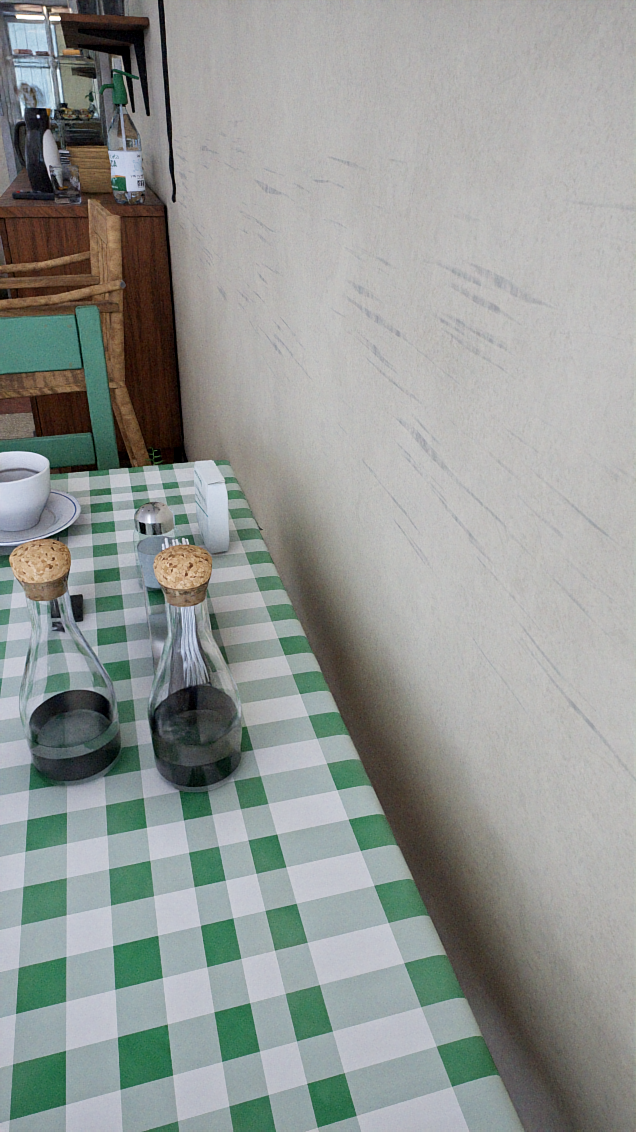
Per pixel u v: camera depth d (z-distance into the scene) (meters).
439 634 0.579
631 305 0.325
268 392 1.108
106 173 2.467
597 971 0.415
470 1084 0.356
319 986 0.394
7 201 2.249
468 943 0.596
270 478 1.172
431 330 0.528
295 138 0.808
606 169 0.331
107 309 1.697
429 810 0.647
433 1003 0.388
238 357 1.329
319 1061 0.363
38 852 0.461
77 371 1.843
